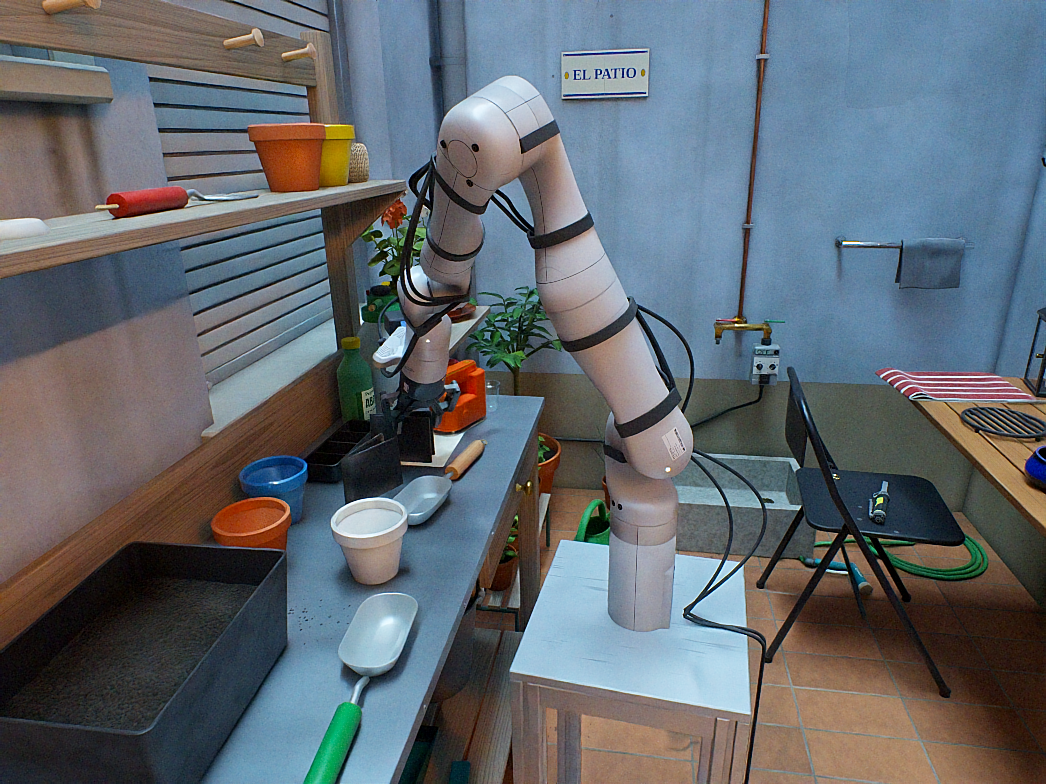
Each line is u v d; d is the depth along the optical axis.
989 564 2.317
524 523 1.598
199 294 1.321
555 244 0.734
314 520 1.051
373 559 0.870
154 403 1.037
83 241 0.580
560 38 2.310
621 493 0.904
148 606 0.744
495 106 0.652
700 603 1.003
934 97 2.178
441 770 1.333
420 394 1.095
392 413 1.166
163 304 1.048
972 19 2.087
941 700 1.765
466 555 0.953
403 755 0.649
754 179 2.358
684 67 2.275
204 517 1.026
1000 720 1.697
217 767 0.632
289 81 1.226
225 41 1.029
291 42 1.226
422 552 0.963
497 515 1.057
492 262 2.623
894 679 1.839
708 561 1.102
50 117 0.831
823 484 1.951
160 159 1.027
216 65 1.016
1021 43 2.085
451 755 1.366
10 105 0.777
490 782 1.306
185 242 1.274
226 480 1.079
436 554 0.957
